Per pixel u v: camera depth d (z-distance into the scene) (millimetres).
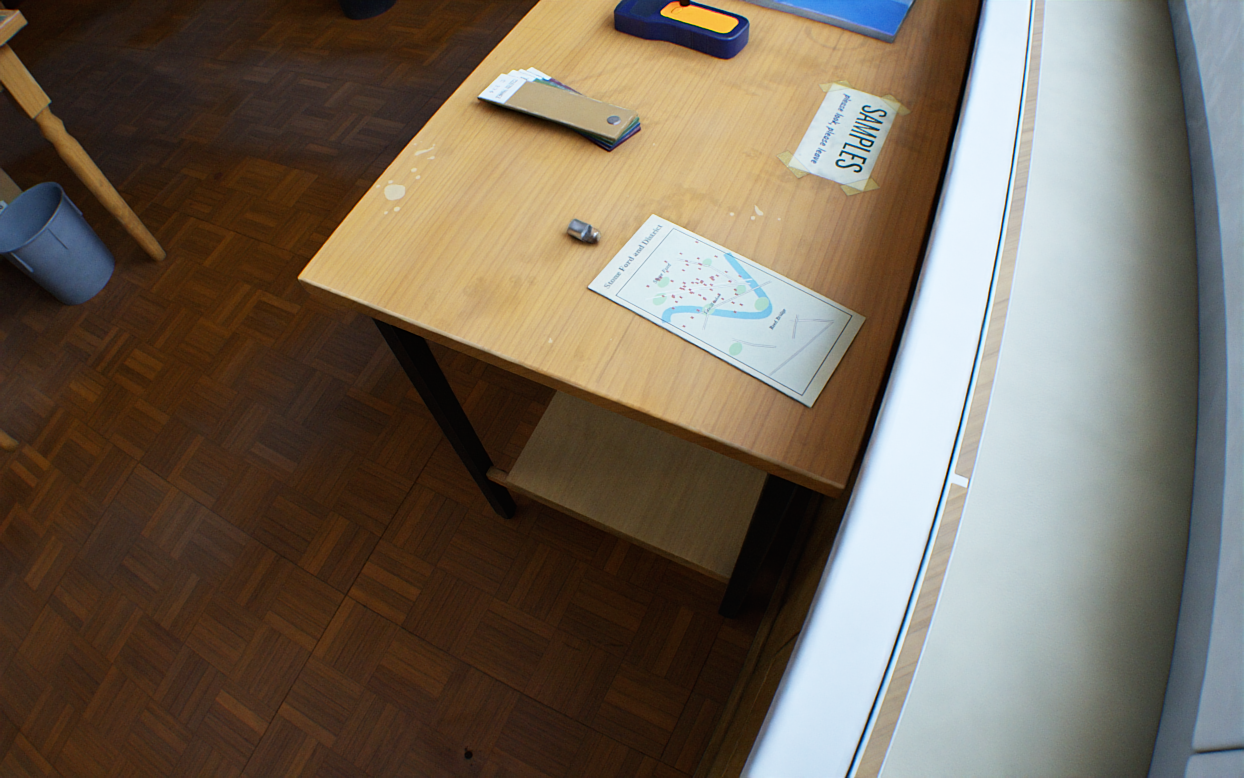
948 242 384
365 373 1477
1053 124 425
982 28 488
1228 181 302
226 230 1758
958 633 282
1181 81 437
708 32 722
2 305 1759
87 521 1376
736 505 1004
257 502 1356
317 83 2037
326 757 1102
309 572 1273
